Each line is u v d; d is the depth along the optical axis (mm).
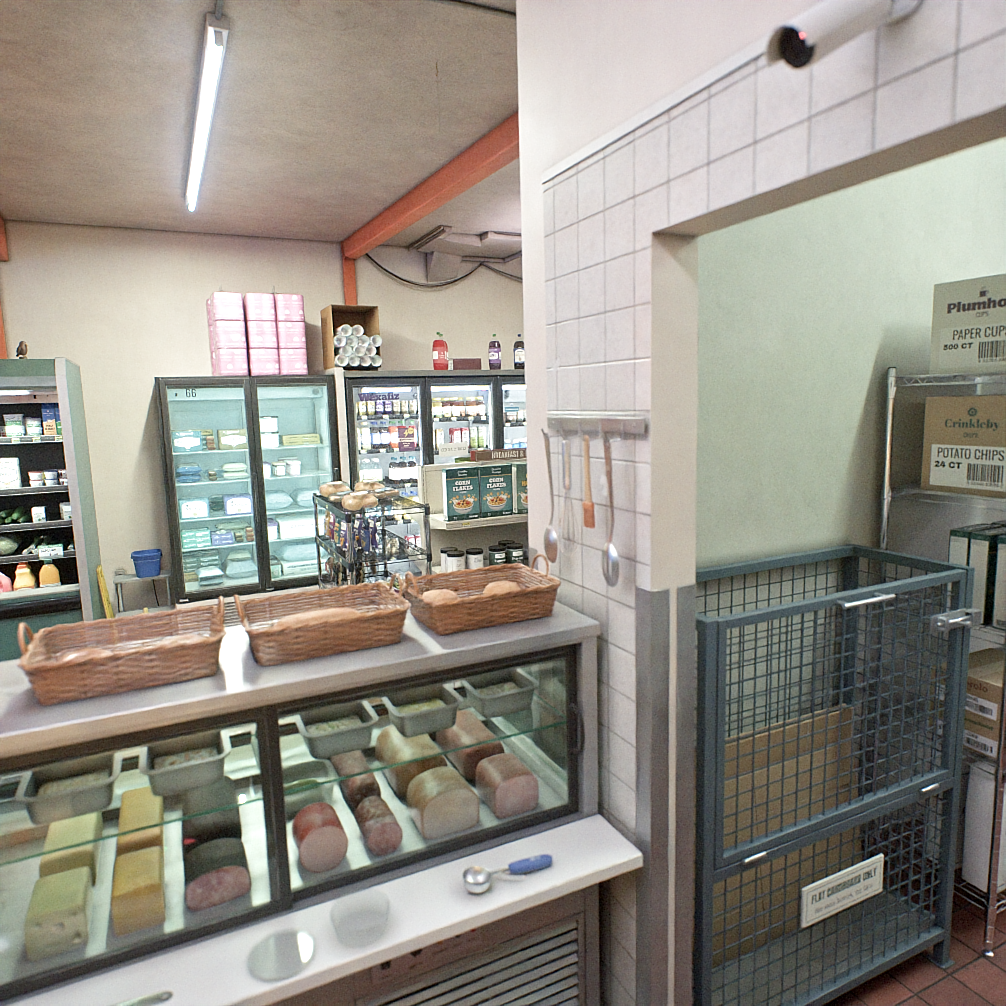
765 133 1126
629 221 1458
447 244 6014
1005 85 812
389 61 2907
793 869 2172
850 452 2338
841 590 2396
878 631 2288
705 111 1239
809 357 2210
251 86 3096
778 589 2267
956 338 2169
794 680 2347
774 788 2143
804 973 2012
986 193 2484
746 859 1736
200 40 2697
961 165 2411
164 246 5549
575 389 1702
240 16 2540
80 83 3021
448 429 6674
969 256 2483
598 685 1723
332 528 4171
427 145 3871
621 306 1508
